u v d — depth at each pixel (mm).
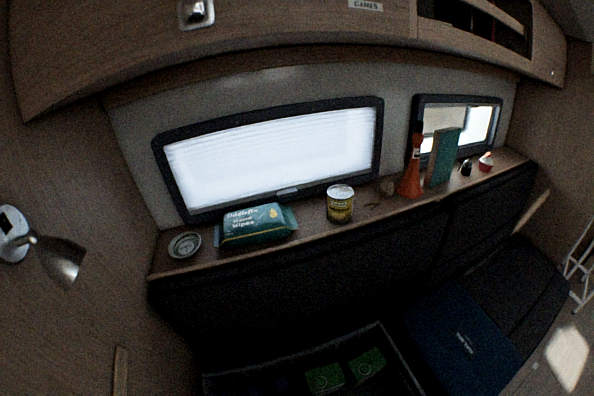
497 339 352
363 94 577
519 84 725
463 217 597
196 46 197
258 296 470
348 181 680
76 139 276
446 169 664
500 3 339
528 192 792
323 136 587
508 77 677
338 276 517
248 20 198
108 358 212
